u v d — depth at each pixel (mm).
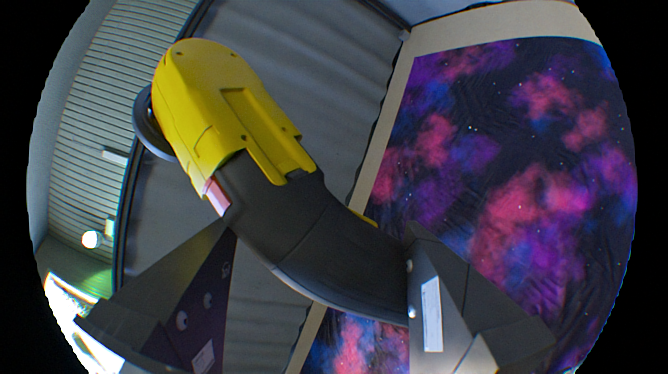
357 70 730
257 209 96
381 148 732
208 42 125
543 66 353
